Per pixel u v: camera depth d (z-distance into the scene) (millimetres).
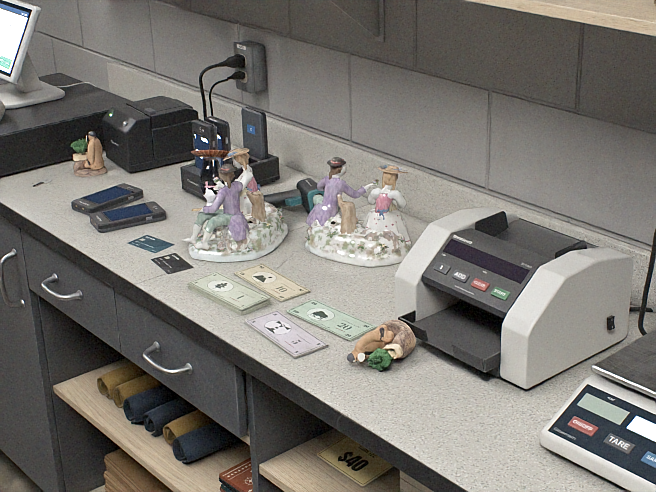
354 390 1724
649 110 1846
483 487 1490
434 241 1851
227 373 1935
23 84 2854
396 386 1731
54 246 2336
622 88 1875
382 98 2355
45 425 2718
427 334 1810
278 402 1973
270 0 2563
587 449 1498
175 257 2197
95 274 2216
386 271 2113
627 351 1613
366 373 1770
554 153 2029
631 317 1917
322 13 2431
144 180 2603
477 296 1742
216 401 1995
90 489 2835
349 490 1910
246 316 1960
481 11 2071
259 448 1976
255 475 1999
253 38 2657
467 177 2222
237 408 1943
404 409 1670
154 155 2658
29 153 2668
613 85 1887
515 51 2034
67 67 3466
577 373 1752
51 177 2639
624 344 1832
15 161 2651
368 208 2405
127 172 2656
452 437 1599
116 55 3202
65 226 2361
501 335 1702
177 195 2509
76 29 3348
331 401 1697
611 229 1976
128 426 2498
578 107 1958
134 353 2207
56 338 2638
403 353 1790
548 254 1831
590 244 1859
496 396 1697
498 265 1753
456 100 2186
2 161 2630
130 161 2627
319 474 1955
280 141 2654
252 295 2007
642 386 1526
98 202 2429
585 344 1763
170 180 2598
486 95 2120
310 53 2503
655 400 1529
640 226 1926
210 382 1993
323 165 2548
